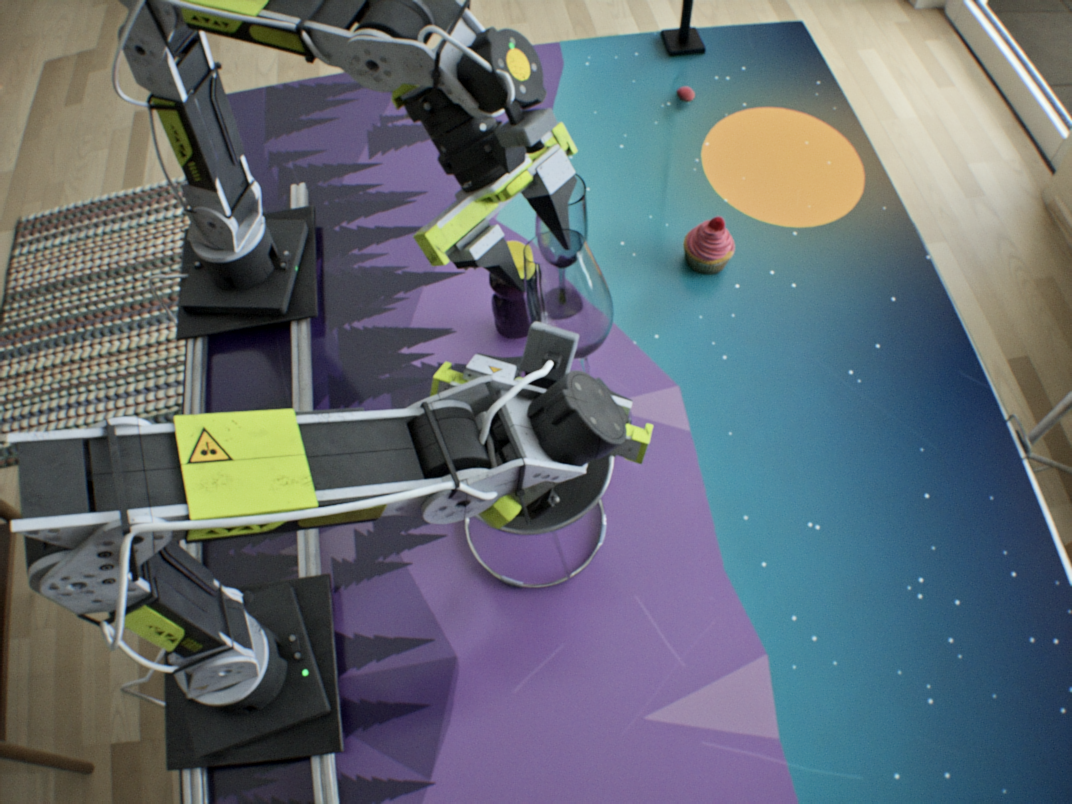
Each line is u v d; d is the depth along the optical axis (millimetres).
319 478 497
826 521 907
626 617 864
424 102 664
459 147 692
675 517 916
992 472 927
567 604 873
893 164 2284
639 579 884
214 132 833
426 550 906
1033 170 2275
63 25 2776
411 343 1035
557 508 832
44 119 2514
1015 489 915
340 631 865
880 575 875
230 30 646
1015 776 762
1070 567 1326
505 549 904
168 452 462
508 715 820
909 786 766
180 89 743
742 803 769
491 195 704
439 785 788
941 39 2570
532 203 778
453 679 838
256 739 785
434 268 1089
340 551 908
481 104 652
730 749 795
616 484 937
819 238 1098
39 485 414
